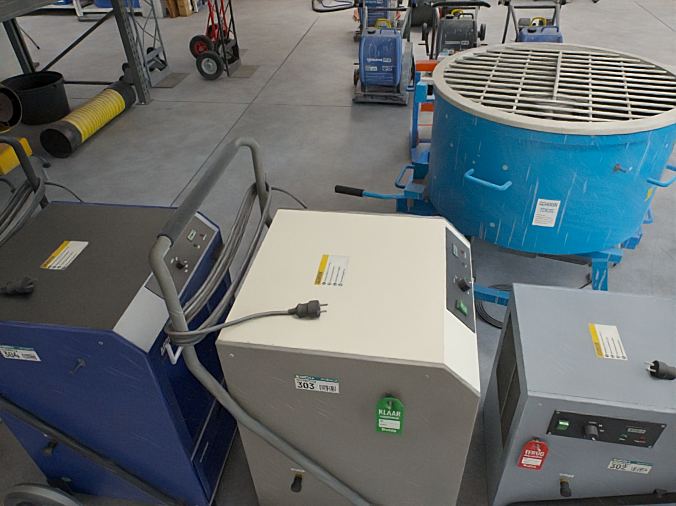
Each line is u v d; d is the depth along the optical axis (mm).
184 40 5975
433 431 1045
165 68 4915
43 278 1178
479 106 1410
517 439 1212
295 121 3972
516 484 1333
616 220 1491
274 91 4518
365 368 956
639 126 1280
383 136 3700
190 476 1364
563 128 1290
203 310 1361
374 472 1185
